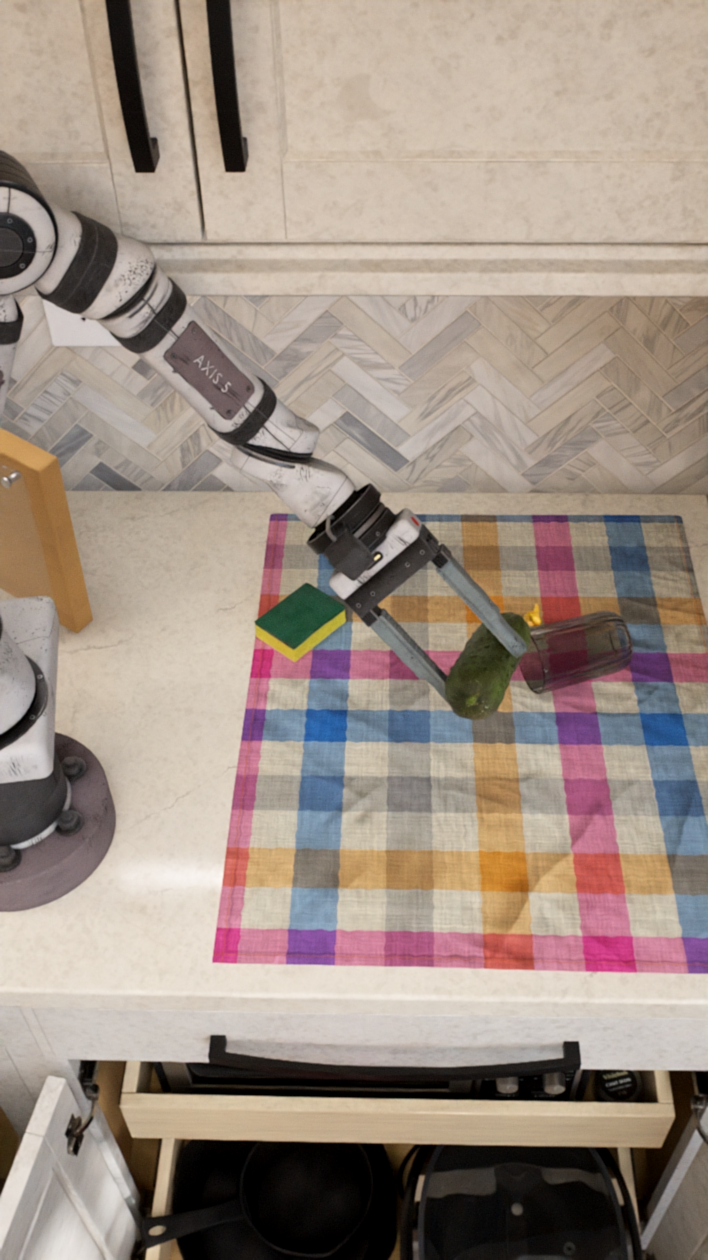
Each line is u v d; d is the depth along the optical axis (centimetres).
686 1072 141.0
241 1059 105.3
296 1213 151.0
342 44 74.7
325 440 135.7
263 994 97.2
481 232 82.8
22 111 78.3
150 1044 109.0
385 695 119.2
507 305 122.5
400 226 82.7
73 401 132.6
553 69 75.5
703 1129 126.0
